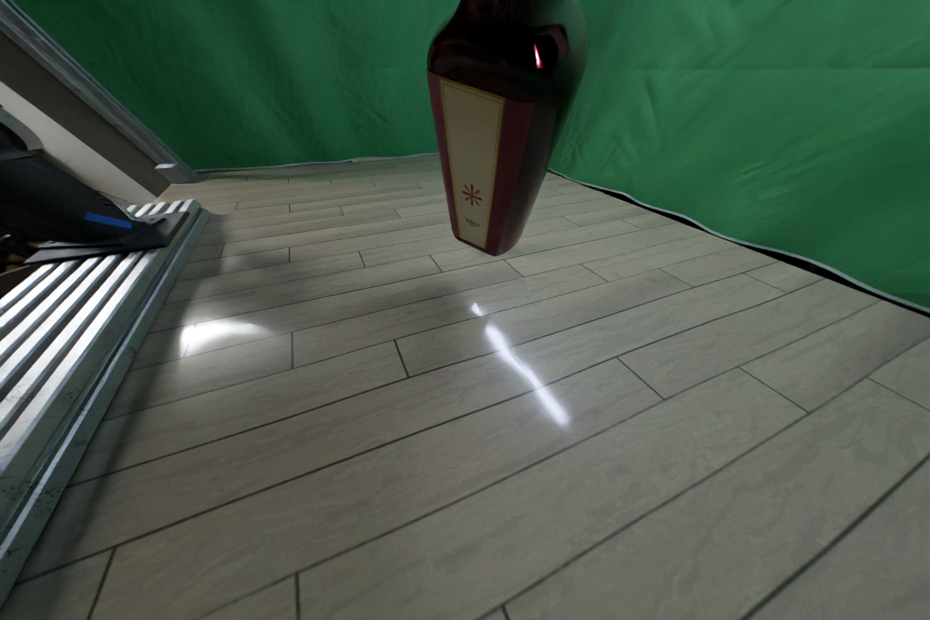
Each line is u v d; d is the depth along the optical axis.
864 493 0.133
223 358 0.192
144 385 0.175
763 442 0.151
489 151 0.085
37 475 0.127
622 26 0.349
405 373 0.183
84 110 0.795
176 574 0.109
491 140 0.080
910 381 0.182
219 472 0.137
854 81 0.223
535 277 0.272
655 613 0.103
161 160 0.471
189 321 0.220
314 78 0.470
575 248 0.318
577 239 0.335
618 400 0.170
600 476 0.137
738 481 0.136
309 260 0.292
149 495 0.130
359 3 0.408
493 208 0.116
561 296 0.249
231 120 0.481
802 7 0.227
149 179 0.926
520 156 0.081
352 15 0.418
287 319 0.222
